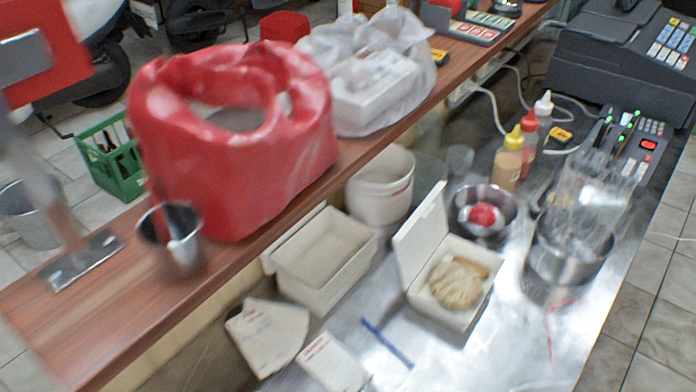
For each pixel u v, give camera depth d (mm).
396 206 975
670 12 1474
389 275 985
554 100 1453
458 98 1315
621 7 1449
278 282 977
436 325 897
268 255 904
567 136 1295
